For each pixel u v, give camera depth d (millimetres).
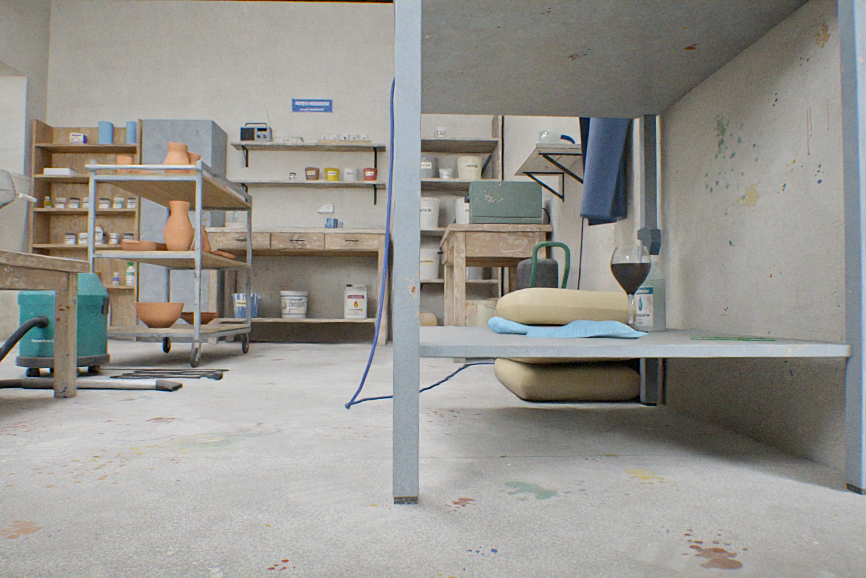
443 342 998
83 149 5105
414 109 926
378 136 5375
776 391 1283
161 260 3337
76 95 5269
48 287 1816
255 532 793
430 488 996
